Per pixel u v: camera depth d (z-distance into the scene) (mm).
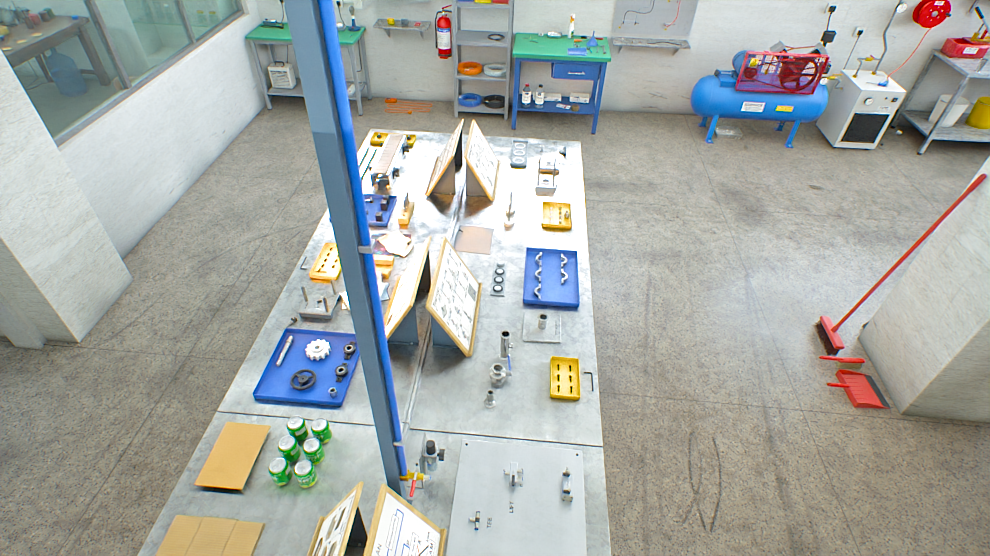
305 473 1837
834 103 5560
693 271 4090
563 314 2543
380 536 1517
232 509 1835
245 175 4974
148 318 3632
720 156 5395
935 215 4693
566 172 3492
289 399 2142
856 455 2974
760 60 5372
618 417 3123
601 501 1877
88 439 2962
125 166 4024
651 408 3173
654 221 4558
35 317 3322
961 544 2635
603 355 3464
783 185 5013
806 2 5228
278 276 3964
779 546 2607
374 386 1333
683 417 3131
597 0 5380
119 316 3641
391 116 5920
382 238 2921
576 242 2951
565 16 5505
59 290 3281
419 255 2485
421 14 5622
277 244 4239
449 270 2416
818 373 3389
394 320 2299
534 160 3598
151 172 4305
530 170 3502
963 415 3123
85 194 3680
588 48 5288
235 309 3708
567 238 2976
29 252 3064
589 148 5471
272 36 5457
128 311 3676
